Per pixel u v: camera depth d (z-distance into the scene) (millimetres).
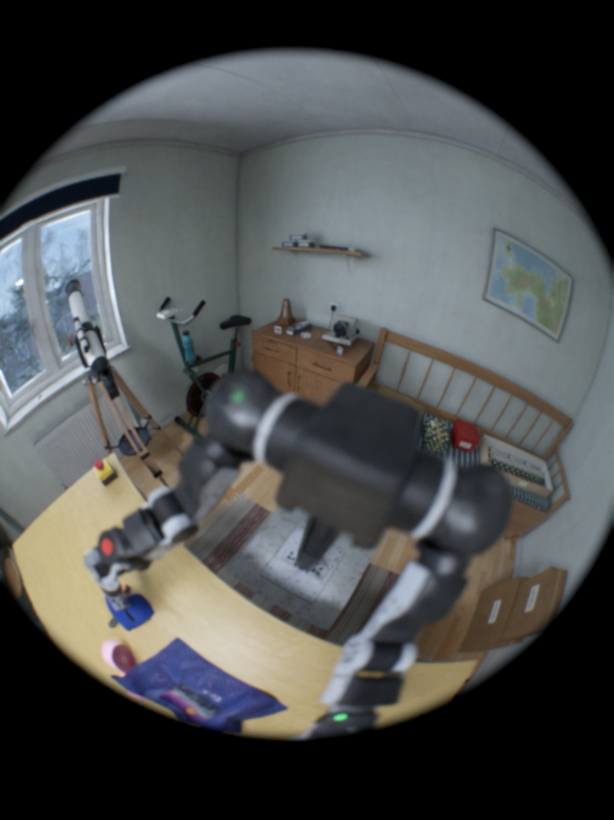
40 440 715
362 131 620
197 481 258
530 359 825
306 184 1108
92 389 724
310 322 1631
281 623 309
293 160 1007
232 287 1923
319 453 170
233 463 275
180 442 1691
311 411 242
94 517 433
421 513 160
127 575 327
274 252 1580
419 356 1369
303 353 1411
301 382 1546
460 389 1274
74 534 349
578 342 454
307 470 187
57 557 241
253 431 240
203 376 1667
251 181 1268
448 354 1182
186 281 1488
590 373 404
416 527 164
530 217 358
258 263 1718
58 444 857
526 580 298
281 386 1683
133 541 220
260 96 301
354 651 110
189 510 279
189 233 1283
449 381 1258
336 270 1402
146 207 878
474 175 457
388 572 913
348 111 425
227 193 1317
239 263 1824
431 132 372
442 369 1303
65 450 917
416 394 1514
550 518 521
